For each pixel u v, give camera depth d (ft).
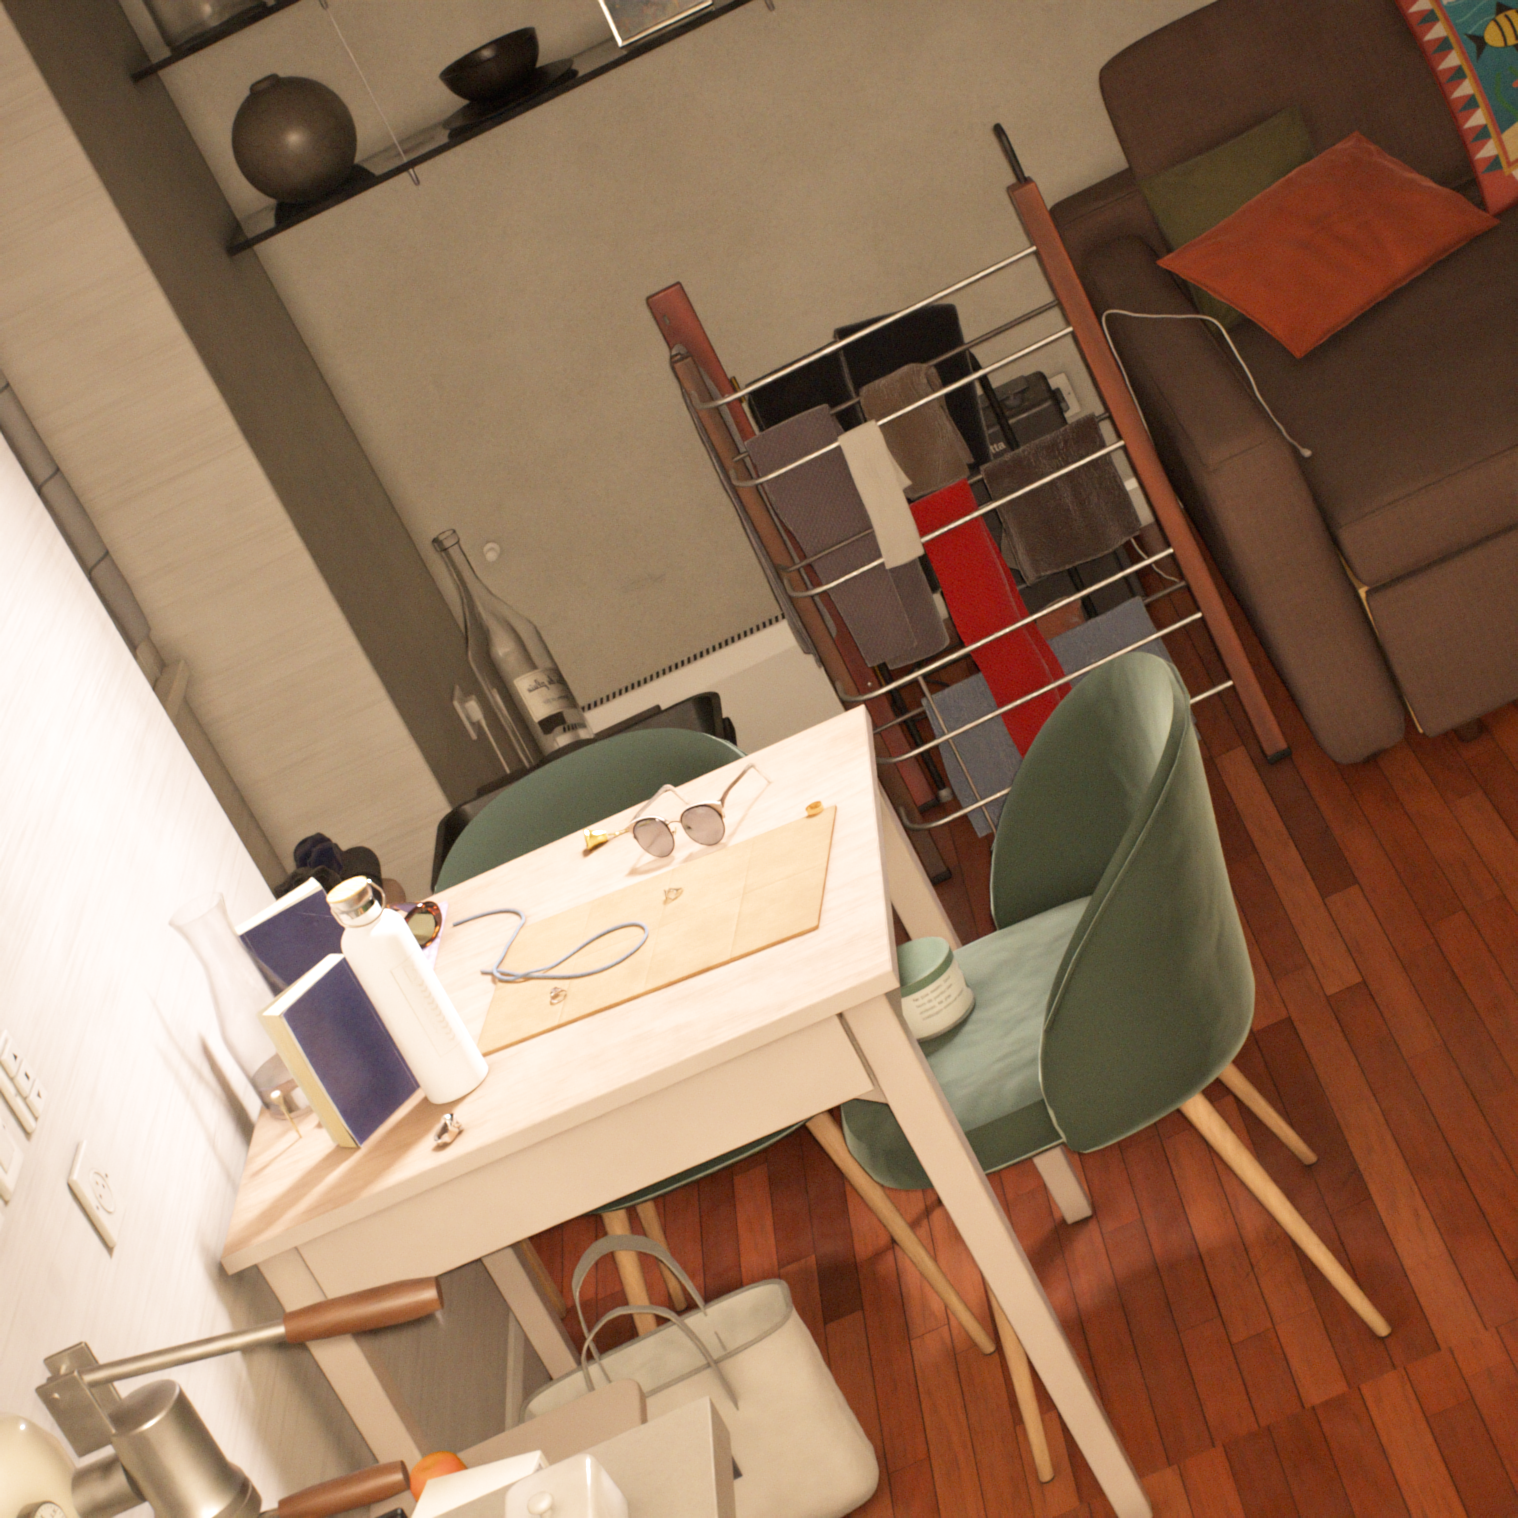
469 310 20.456
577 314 20.501
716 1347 13.234
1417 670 16.160
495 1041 12.235
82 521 17.139
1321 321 17.976
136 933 12.511
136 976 12.296
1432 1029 14.353
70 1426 7.761
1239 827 16.851
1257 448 15.777
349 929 11.785
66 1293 10.360
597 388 20.674
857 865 12.190
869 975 11.350
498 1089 11.892
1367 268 18.163
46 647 12.999
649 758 14.379
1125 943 11.841
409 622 19.759
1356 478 16.232
